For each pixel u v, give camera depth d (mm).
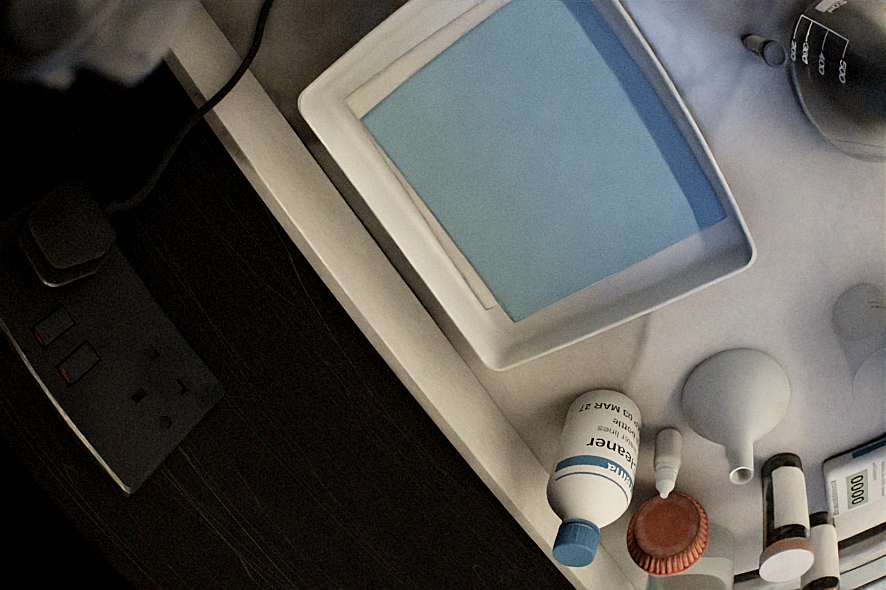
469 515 401
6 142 220
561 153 332
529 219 362
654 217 330
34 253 206
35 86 241
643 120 302
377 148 375
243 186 354
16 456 183
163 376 255
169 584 218
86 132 267
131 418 233
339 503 318
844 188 273
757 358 346
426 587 340
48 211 207
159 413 246
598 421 383
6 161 218
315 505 305
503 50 310
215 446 272
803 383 349
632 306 349
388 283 413
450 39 318
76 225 218
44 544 177
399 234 379
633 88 294
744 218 312
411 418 395
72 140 258
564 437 393
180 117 329
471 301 410
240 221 342
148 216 288
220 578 240
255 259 341
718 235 321
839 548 466
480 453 419
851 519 388
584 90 306
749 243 290
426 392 399
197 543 240
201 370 274
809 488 390
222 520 256
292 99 382
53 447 201
